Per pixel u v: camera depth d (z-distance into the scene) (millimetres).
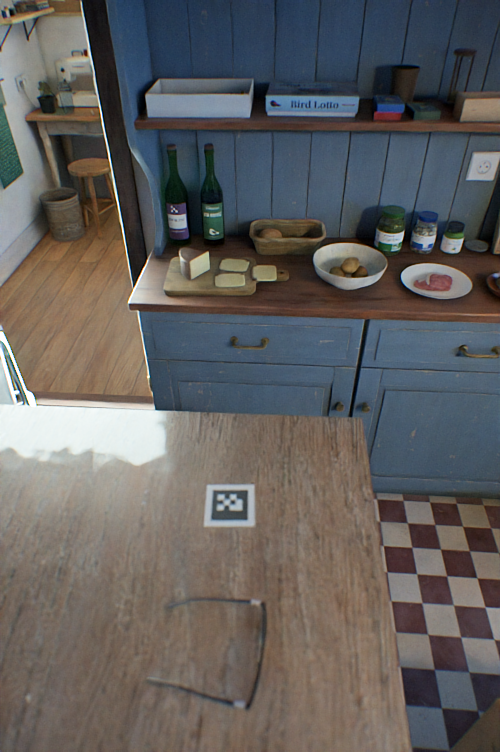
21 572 829
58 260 3454
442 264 1560
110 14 1133
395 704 680
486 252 1615
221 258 1569
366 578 814
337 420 1079
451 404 1593
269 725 664
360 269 1437
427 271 1514
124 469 986
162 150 1564
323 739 652
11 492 949
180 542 866
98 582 814
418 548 1806
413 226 1661
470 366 1486
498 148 1487
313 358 1511
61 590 805
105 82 1451
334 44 1351
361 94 1423
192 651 734
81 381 2508
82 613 777
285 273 1495
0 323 2896
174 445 1031
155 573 825
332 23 1322
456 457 1751
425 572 1738
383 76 1391
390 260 1584
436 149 1502
